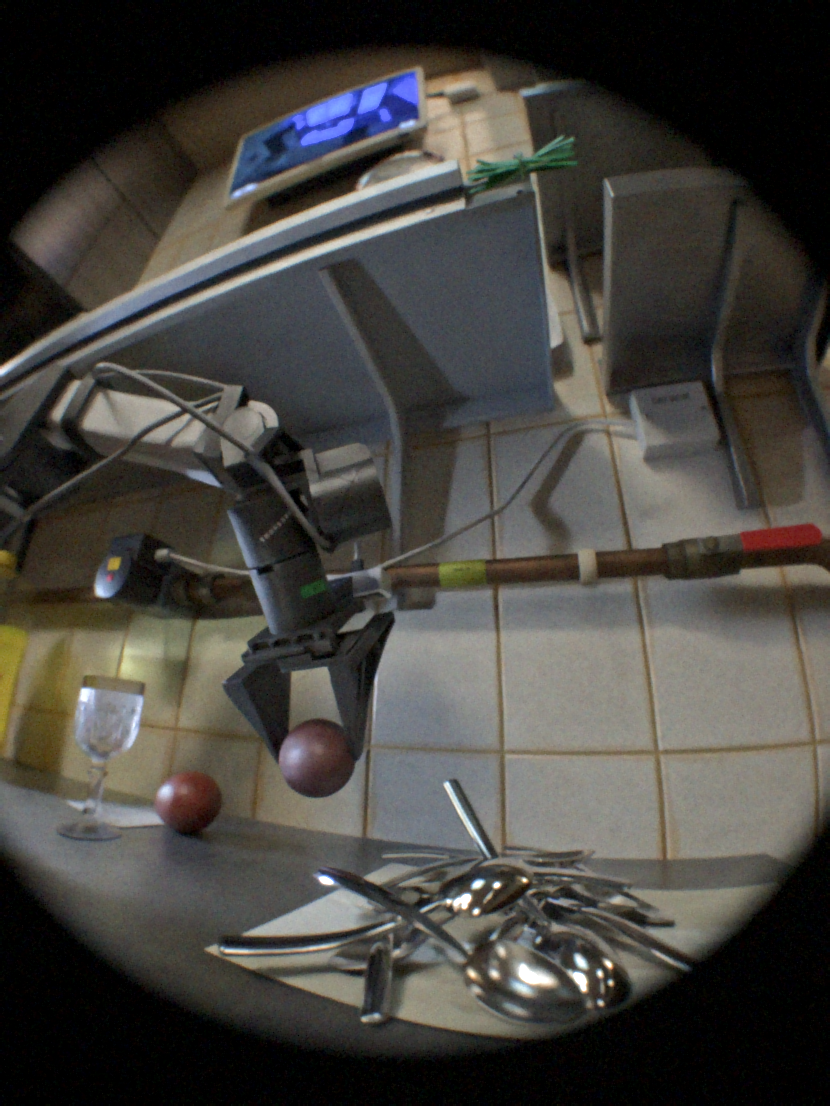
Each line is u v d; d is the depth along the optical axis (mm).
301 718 544
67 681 716
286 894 272
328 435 686
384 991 148
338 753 307
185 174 1464
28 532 946
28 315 1430
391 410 608
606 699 438
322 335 525
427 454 629
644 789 396
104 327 494
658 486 500
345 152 937
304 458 341
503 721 466
